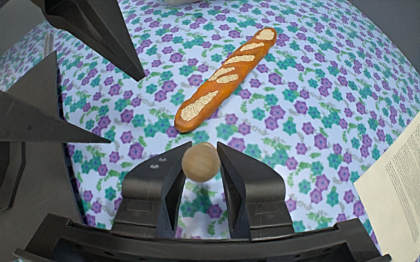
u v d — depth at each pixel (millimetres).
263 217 63
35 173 194
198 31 290
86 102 256
